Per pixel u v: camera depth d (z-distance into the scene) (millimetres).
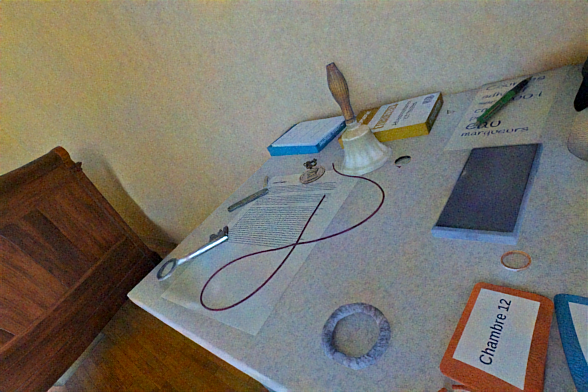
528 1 457
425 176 402
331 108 762
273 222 482
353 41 630
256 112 917
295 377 258
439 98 535
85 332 1580
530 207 287
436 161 417
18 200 1463
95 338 1759
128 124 1447
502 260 254
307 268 361
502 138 390
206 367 1267
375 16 577
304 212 464
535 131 371
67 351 1508
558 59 477
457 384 201
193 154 1283
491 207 295
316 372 253
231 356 307
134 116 1363
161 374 1345
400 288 282
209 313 375
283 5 663
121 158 1777
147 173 1696
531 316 211
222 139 1101
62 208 1620
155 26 925
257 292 366
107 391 1413
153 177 1684
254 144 1017
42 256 1508
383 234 350
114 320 1891
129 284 1825
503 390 188
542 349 196
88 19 1096
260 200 569
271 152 732
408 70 606
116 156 1803
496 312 223
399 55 598
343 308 282
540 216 274
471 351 210
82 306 1597
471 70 545
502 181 315
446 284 264
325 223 416
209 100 1004
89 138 1879
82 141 1993
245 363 292
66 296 1548
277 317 321
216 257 475
